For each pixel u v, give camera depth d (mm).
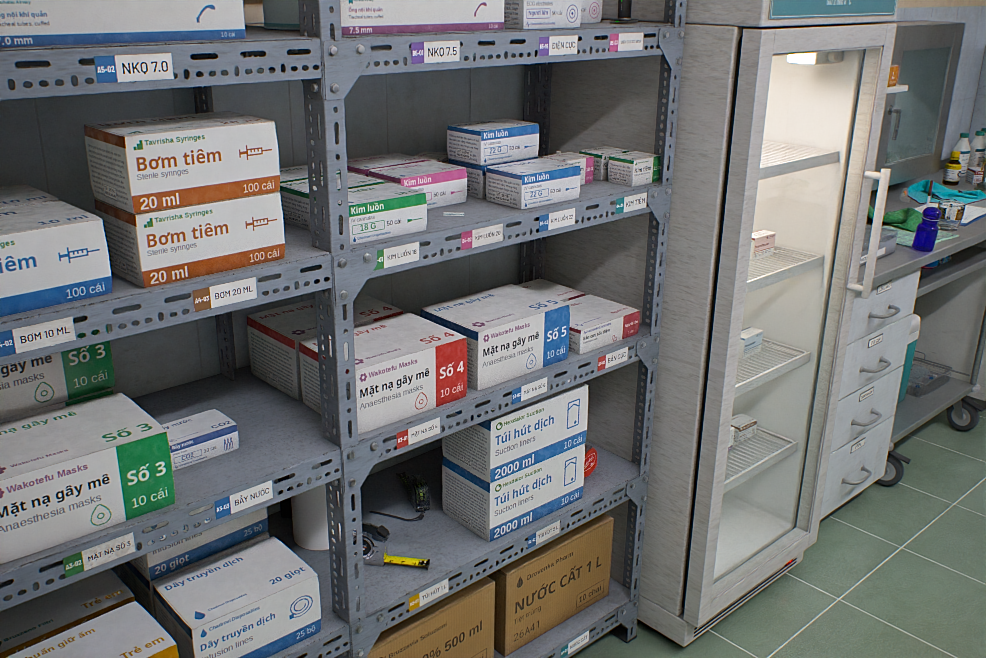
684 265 2200
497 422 1978
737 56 1987
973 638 2585
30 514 1337
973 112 4361
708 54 2024
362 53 1483
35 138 1631
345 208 1542
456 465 2100
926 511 3204
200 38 1322
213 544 1785
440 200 1864
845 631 2606
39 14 1174
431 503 2224
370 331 1859
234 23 1351
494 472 2015
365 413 1717
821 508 2777
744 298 2154
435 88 2195
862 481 3003
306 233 1664
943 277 3235
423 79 2164
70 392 1539
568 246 2465
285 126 1955
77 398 1549
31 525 1343
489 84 2304
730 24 1969
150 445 1432
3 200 1395
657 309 2226
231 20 1347
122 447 1403
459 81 2238
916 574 2862
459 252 1745
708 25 2010
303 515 2012
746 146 2007
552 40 1762
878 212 2387
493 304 2022
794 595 2757
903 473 3315
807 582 2817
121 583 1721
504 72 2327
